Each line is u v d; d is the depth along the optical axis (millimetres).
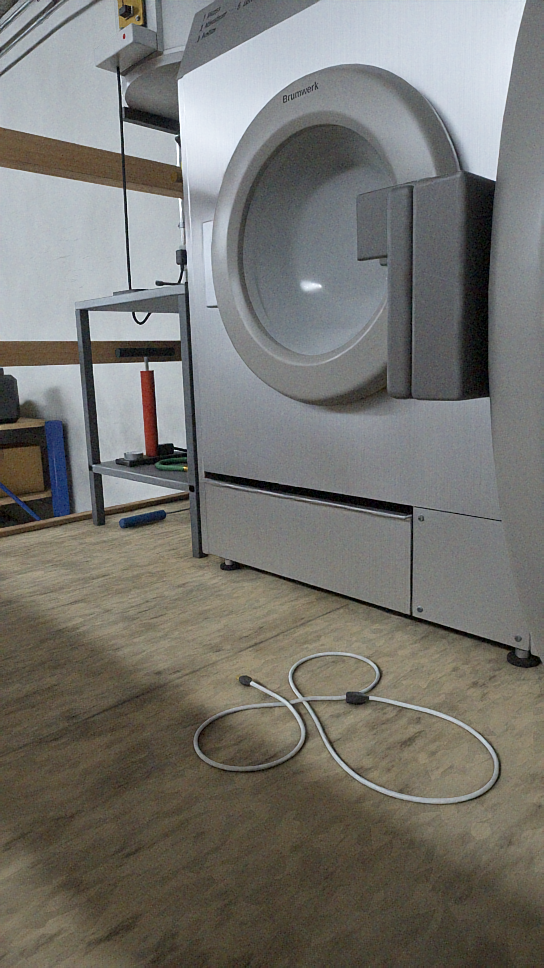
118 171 1734
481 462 838
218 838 570
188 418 1323
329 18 900
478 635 881
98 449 1648
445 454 874
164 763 678
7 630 1031
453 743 698
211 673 870
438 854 544
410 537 937
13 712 787
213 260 1076
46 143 1593
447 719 742
